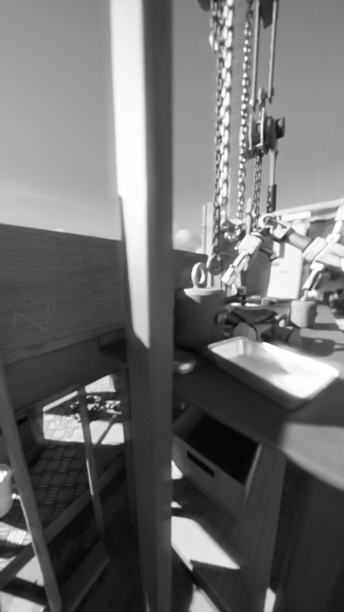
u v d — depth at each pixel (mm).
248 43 391
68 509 574
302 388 317
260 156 662
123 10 193
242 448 737
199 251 1262
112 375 1202
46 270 442
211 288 505
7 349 398
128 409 527
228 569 426
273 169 625
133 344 278
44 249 433
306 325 659
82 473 701
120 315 641
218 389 324
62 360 509
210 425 858
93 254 534
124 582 543
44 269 438
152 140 210
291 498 752
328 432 228
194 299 457
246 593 390
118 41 205
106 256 569
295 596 261
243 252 641
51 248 445
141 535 372
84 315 535
